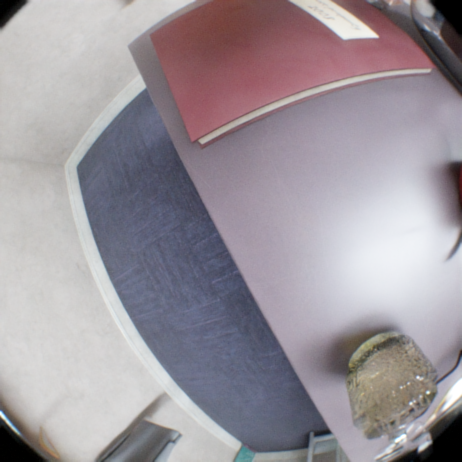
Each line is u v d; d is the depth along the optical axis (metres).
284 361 1.035
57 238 1.128
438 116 0.078
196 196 1.141
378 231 0.116
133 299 1.375
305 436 0.981
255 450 1.166
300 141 0.130
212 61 0.126
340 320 0.127
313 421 0.962
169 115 0.162
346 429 0.115
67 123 1.039
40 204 1.048
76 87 0.809
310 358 0.136
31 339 0.541
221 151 0.149
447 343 0.074
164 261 1.242
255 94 0.119
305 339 0.137
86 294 1.172
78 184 1.532
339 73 0.097
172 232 1.207
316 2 0.084
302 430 0.994
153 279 1.286
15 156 0.801
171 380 1.338
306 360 0.137
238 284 1.097
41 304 0.760
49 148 1.094
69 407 0.437
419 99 0.085
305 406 0.990
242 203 0.147
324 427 0.922
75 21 0.307
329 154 0.124
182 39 0.134
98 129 1.344
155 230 1.248
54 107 0.803
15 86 0.348
